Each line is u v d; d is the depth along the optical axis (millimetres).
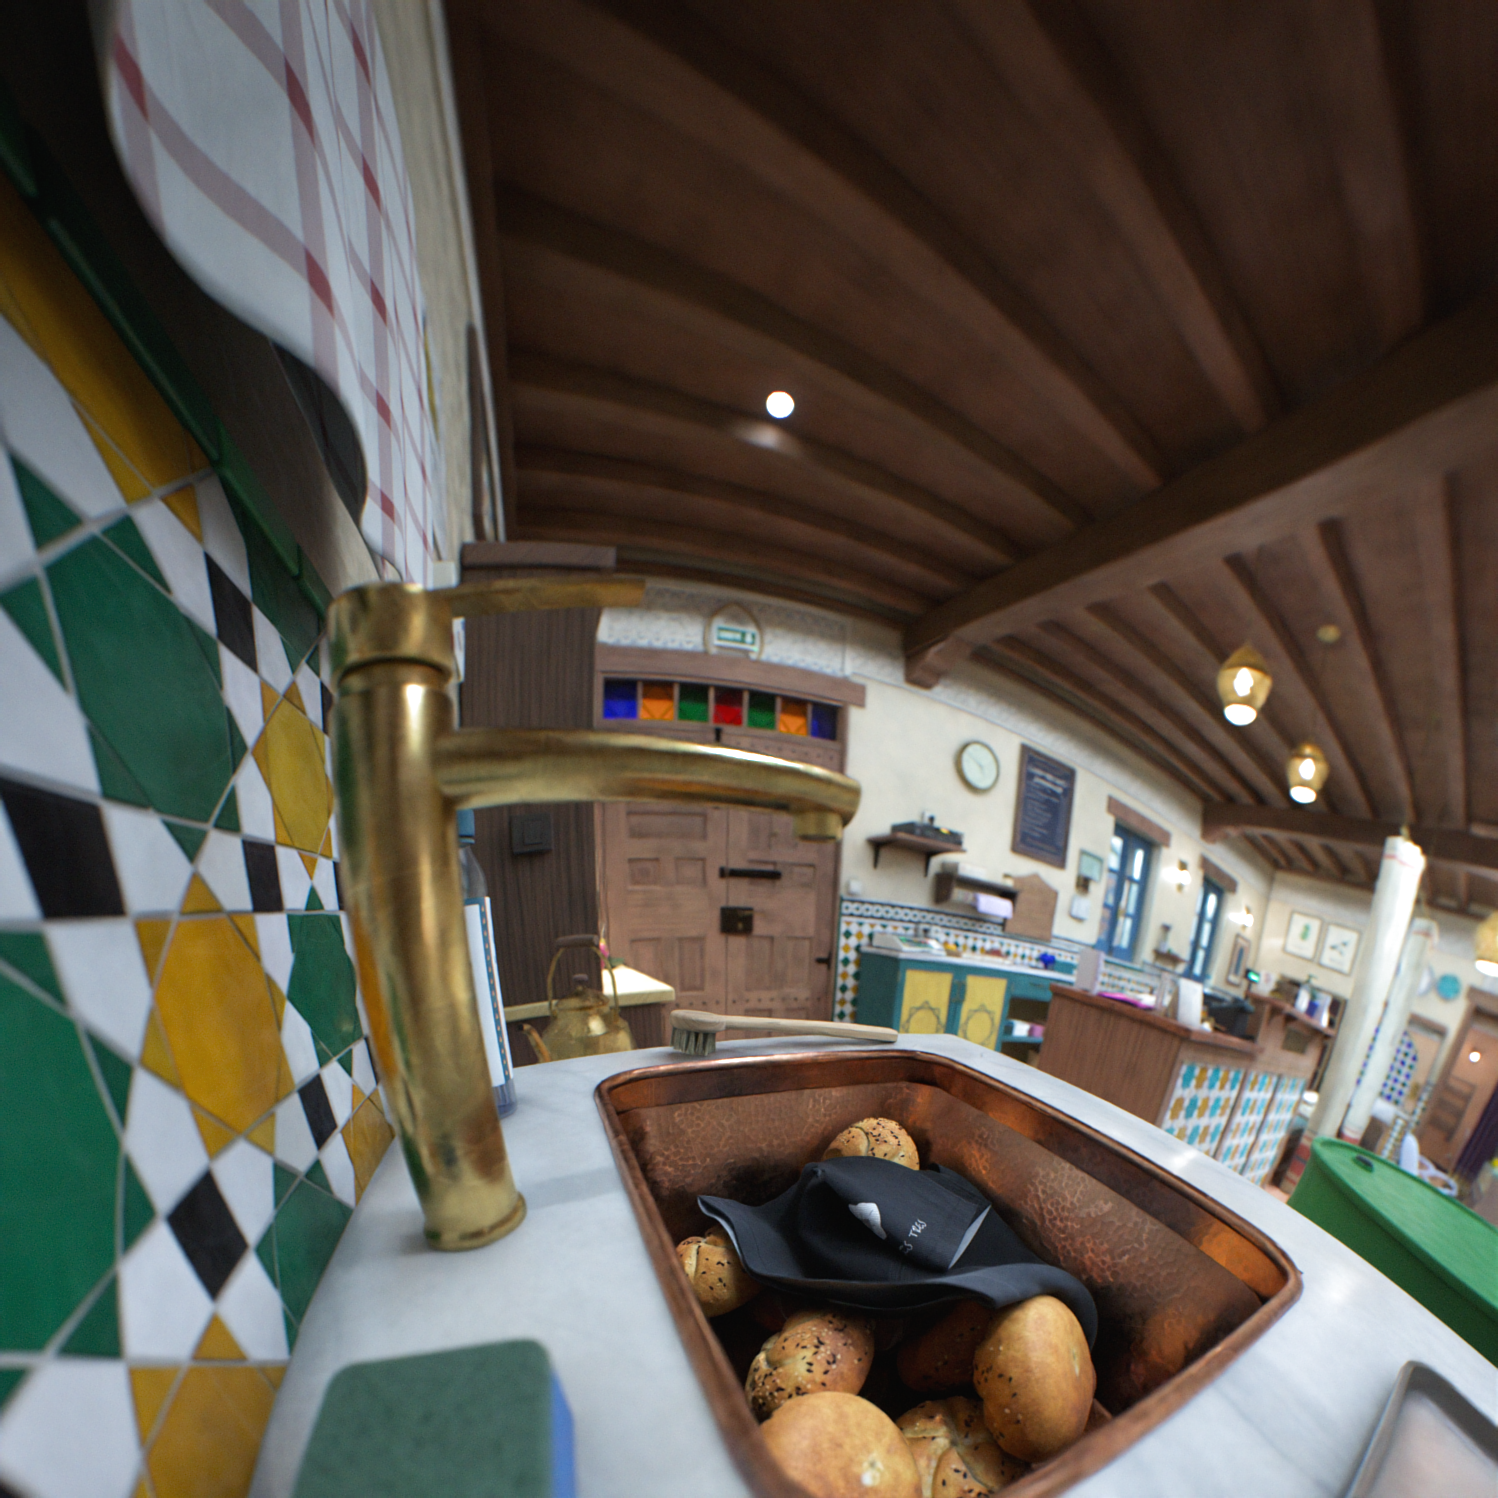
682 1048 446
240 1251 127
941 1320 347
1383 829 1464
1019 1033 3184
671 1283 188
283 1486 110
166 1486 71
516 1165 274
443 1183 189
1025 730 2052
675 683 1529
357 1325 167
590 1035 737
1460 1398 113
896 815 2279
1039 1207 414
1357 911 2698
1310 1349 165
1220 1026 1375
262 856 120
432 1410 104
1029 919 2941
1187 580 680
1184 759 2177
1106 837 2698
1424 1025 2437
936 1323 350
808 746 1905
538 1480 94
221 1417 101
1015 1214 441
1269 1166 2190
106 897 52
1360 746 1042
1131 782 2422
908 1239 391
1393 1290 203
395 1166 277
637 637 1294
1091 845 2714
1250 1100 1649
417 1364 115
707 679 1537
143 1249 79
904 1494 249
